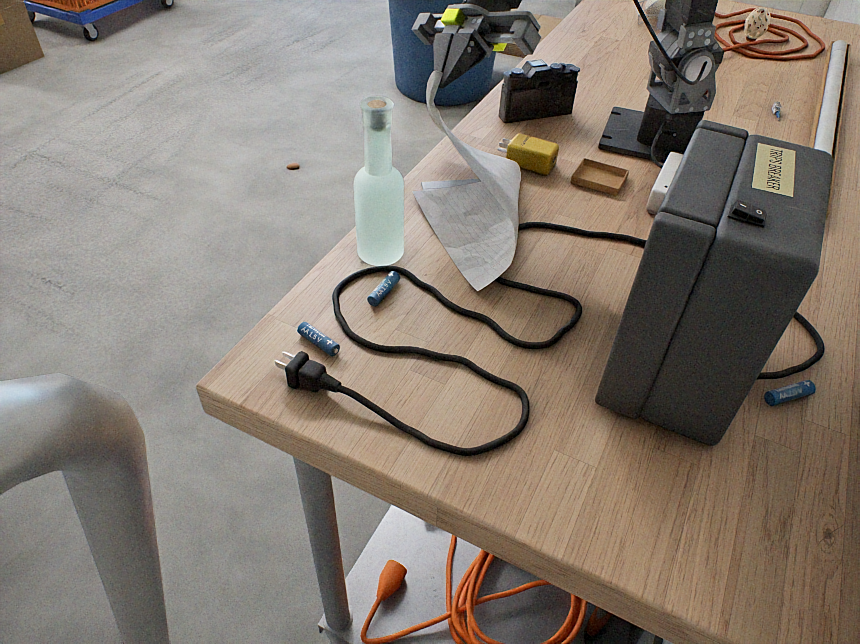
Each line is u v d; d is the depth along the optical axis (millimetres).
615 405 615
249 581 1407
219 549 1456
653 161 957
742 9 1412
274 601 1378
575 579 528
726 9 1409
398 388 642
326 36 3490
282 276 2111
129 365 1828
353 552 1459
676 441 606
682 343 534
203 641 1318
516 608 1135
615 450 597
